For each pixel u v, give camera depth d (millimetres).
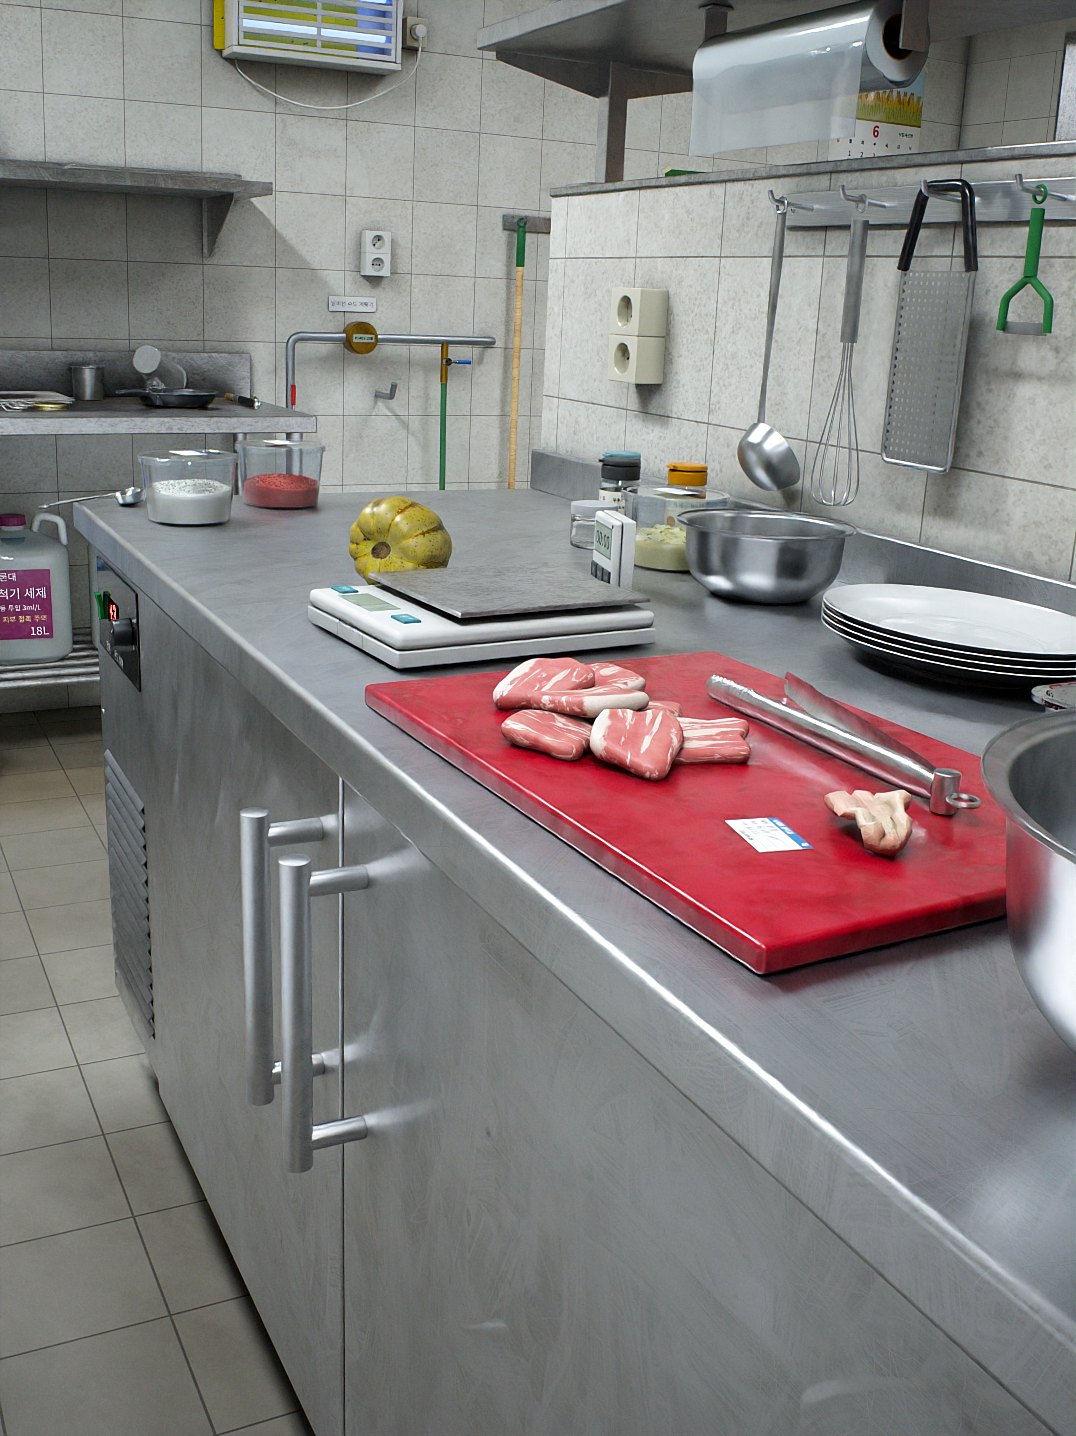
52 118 3424
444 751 862
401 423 4074
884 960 625
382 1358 1038
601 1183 688
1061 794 601
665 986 592
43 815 3075
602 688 897
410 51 3782
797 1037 555
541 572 1255
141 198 3575
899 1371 492
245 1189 1387
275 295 3804
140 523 1673
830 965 618
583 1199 708
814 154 4454
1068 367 1225
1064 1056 548
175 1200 1796
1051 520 1261
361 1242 1055
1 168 3138
